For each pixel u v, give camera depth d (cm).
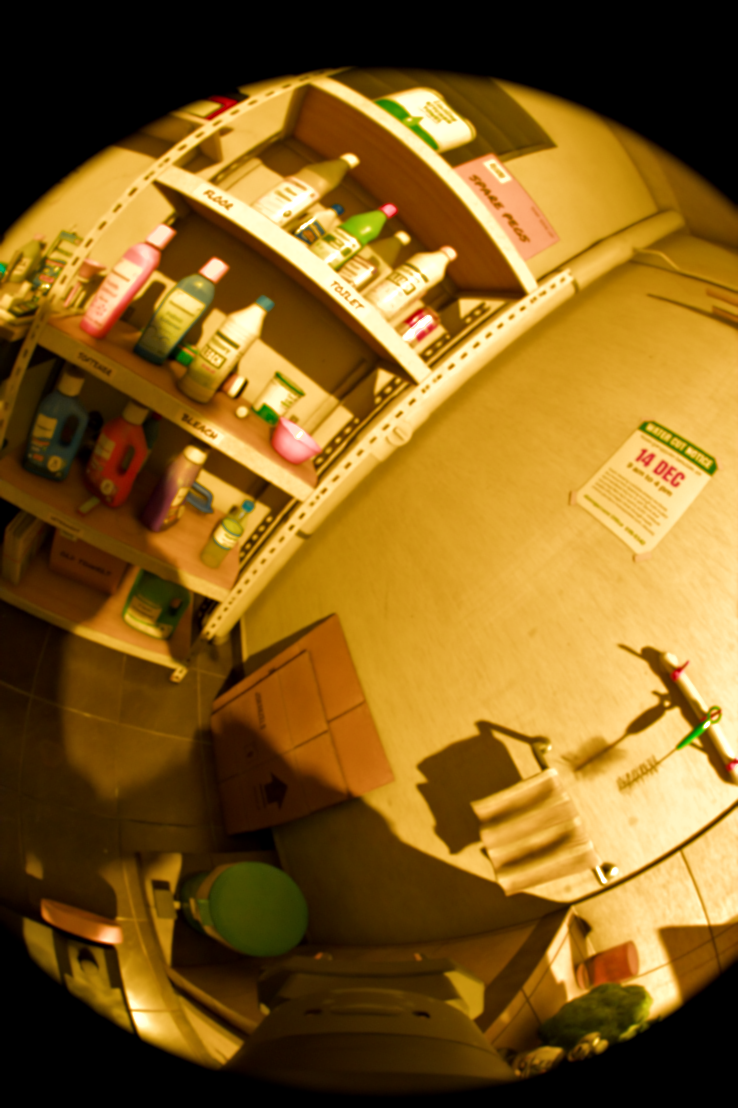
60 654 70.5
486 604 68.8
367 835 63.6
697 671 36.7
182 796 75.9
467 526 79.6
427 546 85.7
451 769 59.2
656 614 44.9
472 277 66.0
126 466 76.4
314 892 63.9
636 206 45.7
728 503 38.8
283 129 20.8
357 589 97.2
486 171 30.7
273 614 123.8
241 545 123.6
